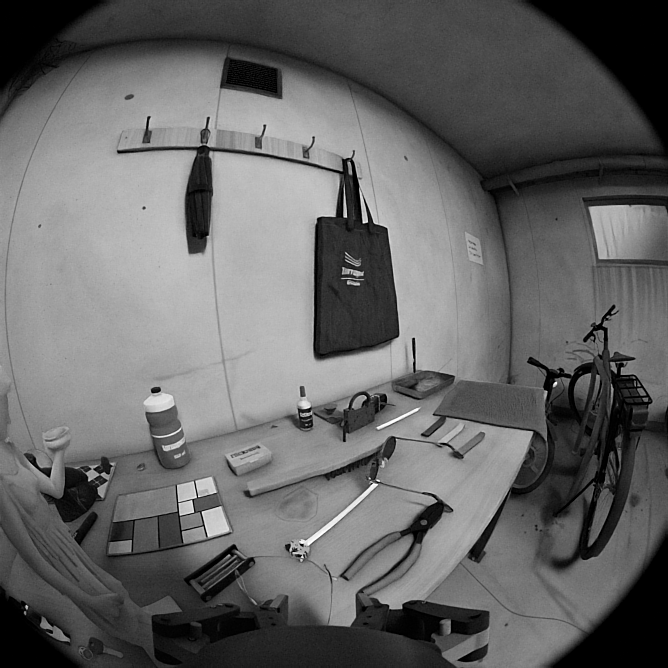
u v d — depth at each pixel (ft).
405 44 1.479
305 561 0.717
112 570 0.460
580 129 1.448
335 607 0.486
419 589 0.496
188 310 1.757
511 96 1.821
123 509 0.871
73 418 1.236
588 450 1.897
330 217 2.192
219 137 1.640
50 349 1.124
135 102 1.117
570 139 1.989
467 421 1.660
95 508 0.806
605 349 2.679
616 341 3.135
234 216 1.881
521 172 3.925
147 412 1.329
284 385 2.250
